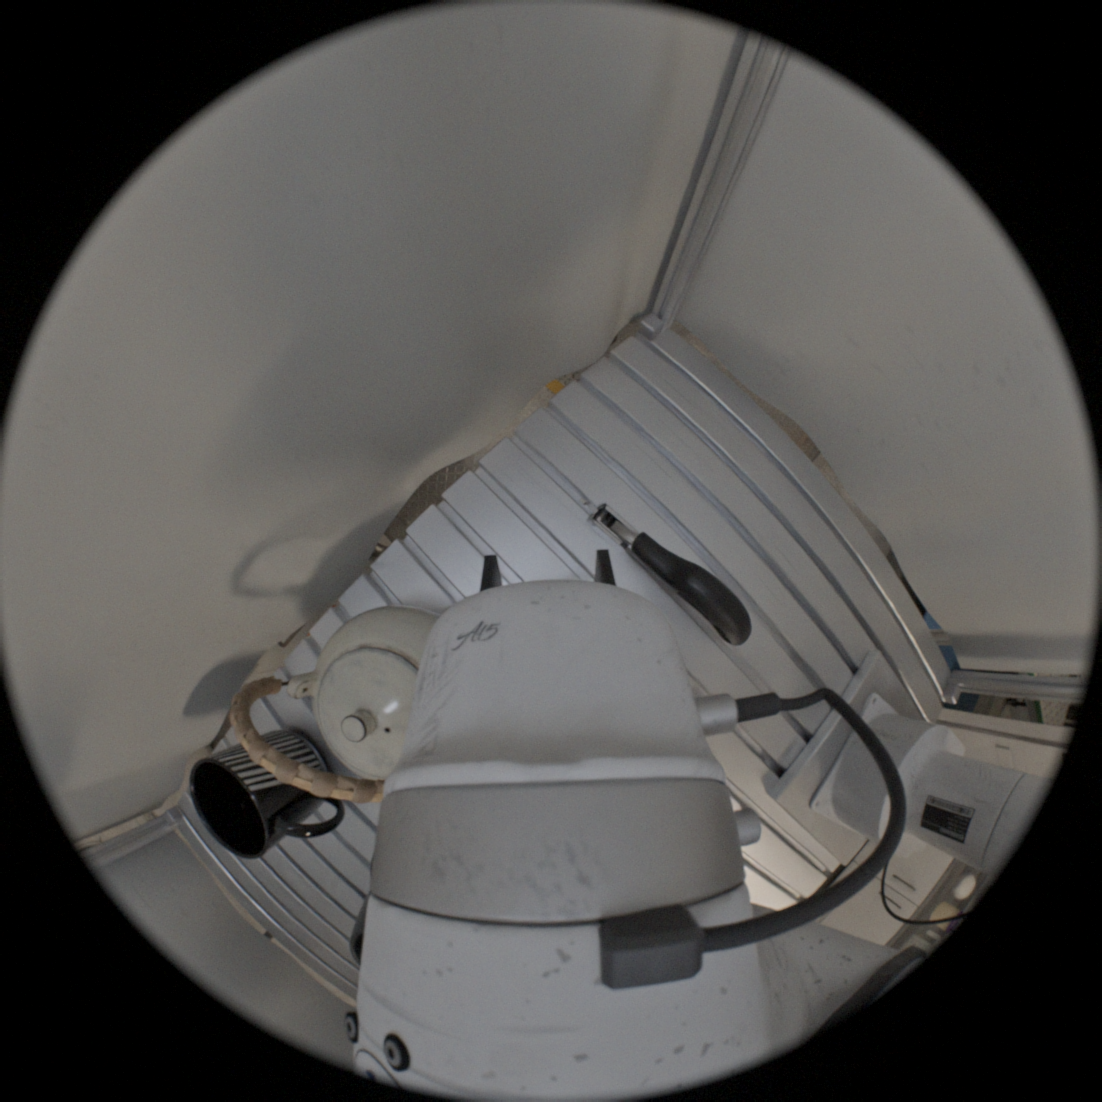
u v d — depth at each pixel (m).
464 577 0.294
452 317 0.160
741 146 0.126
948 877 0.505
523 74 0.064
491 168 0.101
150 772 0.197
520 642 0.079
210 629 0.174
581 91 0.080
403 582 0.293
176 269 0.055
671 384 0.326
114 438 0.067
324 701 0.176
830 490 0.313
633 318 0.335
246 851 0.159
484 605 0.091
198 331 0.077
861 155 0.087
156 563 0.107
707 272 0.263
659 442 0.316
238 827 0.179
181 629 0.148
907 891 0.622
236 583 0.167
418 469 0.284
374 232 0.094
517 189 0.120
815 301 0.200
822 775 0.252
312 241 0.084
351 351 0.143
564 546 0.300
